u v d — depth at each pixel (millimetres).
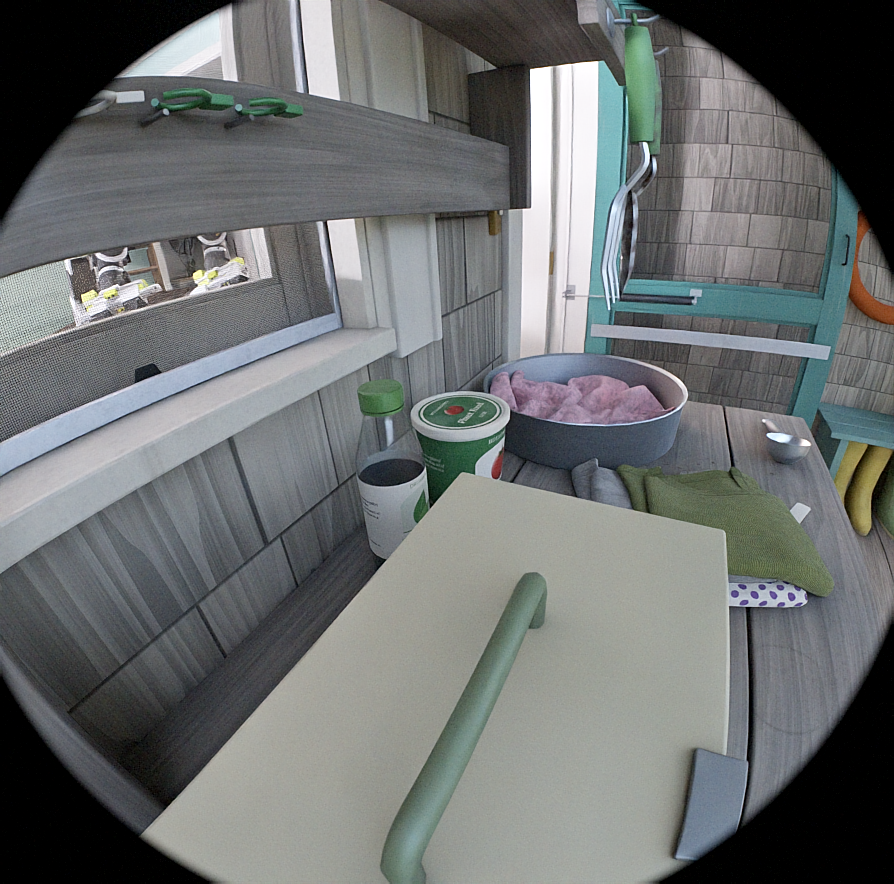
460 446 450
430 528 273
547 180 1493
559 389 731
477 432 439
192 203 223
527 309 1758
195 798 139
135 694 302
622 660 182
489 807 136
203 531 342
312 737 162
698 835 113
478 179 522
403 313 506
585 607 210
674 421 588
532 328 1787
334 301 472
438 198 449
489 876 116
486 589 226
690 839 112
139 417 294
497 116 575
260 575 408
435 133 419
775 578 356
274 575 425
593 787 138
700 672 172
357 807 138
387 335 463
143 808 218
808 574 349
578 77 1318
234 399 311
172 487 312
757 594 362
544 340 1788
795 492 512
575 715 163
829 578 350
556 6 341
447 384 694
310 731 164
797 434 641
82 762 183
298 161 280
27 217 152
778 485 529
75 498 221
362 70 376
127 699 296
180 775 276
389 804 139
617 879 109
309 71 362
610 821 127
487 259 744
